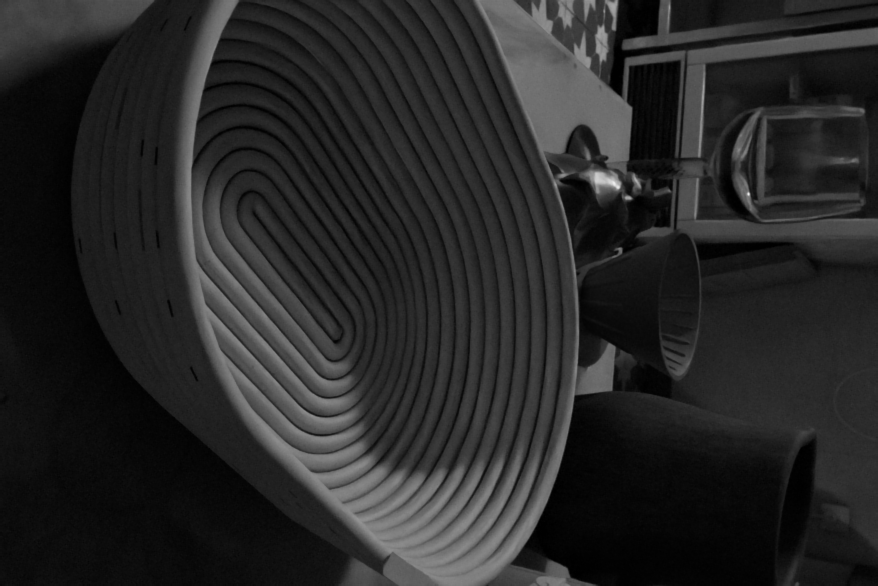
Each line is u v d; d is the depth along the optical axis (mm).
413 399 417
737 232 2406
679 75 2562
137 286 218
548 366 413
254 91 318
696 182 2489
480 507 374
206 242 299
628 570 490
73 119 261
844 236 2250
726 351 2992
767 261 2450
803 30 2413
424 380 423
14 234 246
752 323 2953
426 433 411
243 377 318
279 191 335
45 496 257
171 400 242
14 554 249
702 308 3057
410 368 418
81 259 242
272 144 327
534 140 366
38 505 256
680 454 481
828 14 2355
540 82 559
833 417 2776
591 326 617
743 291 2983
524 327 420
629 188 469
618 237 469
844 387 2768
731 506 457
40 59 251
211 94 300
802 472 522
